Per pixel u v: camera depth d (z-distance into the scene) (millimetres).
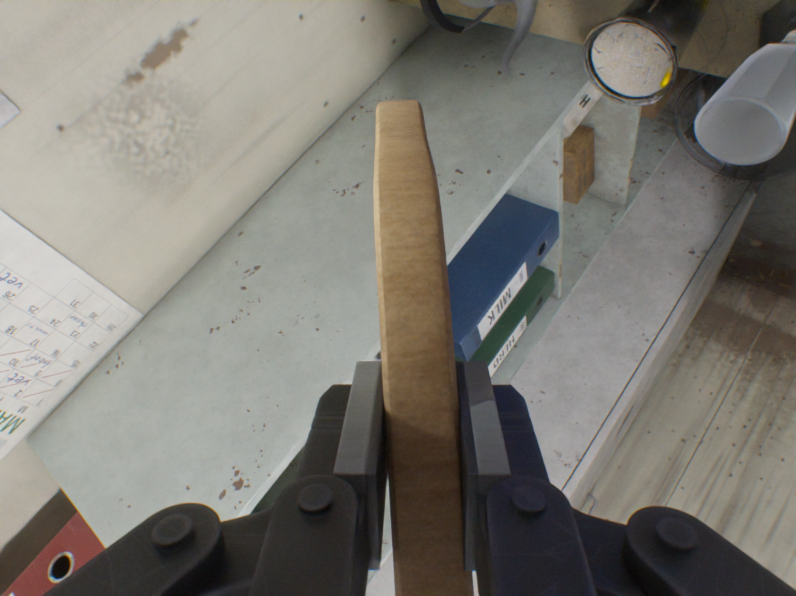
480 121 803
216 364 689
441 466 95
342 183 804
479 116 809
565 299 1268
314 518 73
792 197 1538
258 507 1180
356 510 74
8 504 725
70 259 644
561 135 838
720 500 1599
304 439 617
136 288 733
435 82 874
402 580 91
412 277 102
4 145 540
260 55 722
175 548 68
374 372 109
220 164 750
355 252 730
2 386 645
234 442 626
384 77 912
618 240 1401
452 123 815
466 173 756
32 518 765
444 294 102
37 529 781
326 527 72
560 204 978
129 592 63
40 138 562
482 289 945
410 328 100
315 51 790
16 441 691
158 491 616
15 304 615
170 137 674
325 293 706
